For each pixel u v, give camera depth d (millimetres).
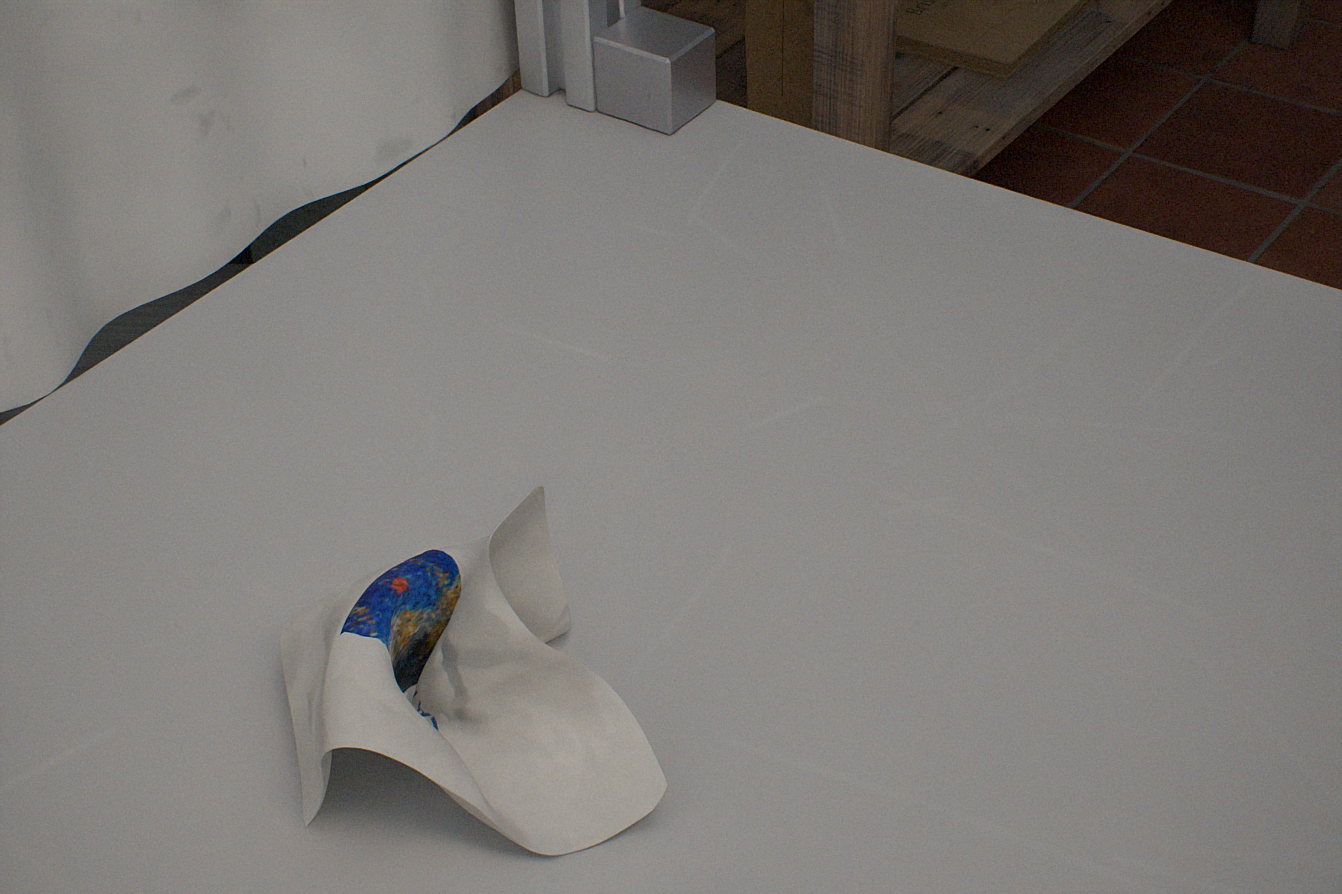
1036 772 579
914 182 834
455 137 872
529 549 596
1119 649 618
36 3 690
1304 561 647
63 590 651
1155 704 599
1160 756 583
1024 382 725
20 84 687
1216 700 600
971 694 604
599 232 810
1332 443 693
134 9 719
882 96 1679
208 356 749
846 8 1616
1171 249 790
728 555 655
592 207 825
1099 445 695
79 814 577
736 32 2107
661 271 787
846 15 1619
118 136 737
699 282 780
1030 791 574
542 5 871
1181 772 579
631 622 631
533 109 890
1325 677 607
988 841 560
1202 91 2471
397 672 593
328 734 538
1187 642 619
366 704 541
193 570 656
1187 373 726
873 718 597
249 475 694
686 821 568
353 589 583
